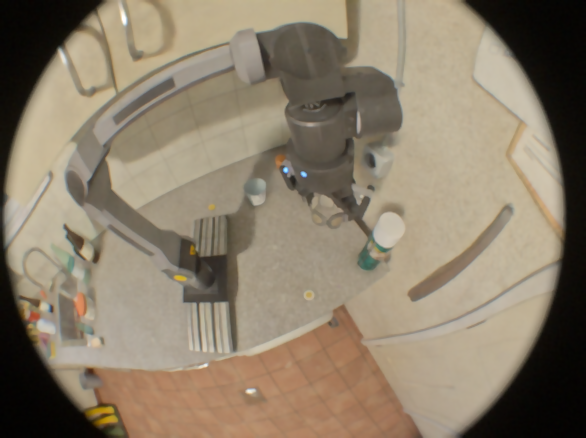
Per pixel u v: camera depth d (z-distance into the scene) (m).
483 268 0.229
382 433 0.473
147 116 0.448
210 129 0.613
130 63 0.125
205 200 0.666
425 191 0.375
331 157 0.192
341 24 0.204
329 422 0.711
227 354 0.393
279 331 0.429
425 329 0.465
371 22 0.213
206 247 0.537
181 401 0.781
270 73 0.119
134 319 0.422
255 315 0.454
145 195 0.656
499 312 0.143
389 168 0.456
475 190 0.229
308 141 0.174
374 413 0.684
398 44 0.202
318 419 0.747
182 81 0.107
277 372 1.029
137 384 0.753
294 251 0.548
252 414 0.796
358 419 0.679
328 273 0.507
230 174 0.729
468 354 0.218
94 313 0.385
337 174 0.204
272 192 0.668
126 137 0.449
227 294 0.451
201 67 0.102
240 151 0.745
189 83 0.110
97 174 0.169
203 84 0.474
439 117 0.249
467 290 0.284
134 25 0.068
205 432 0.576
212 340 0.389
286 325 0.437
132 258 0.545
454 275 0.311
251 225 0.601
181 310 0.456
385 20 0.176
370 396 0.817
